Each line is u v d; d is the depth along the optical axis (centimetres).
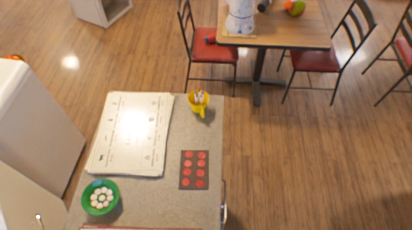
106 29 307.9
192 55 219.0
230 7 174.5
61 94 252.2
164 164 96.9
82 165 210.8
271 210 191.6
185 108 111.3
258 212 190.8
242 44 179.6
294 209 192.0
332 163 212.8
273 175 206.9
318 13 199.8
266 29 188.3
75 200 89.1
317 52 218.5
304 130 230.6
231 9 174.2
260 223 186.4
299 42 180.6
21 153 150.3
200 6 334.8
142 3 338.0
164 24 313.5
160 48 289.5
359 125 233.8
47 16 321.9
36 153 162.3
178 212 87.1
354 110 243.2
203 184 92.2
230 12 176.8
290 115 239.6
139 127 103.7
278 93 254.2
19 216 120.8
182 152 99.2
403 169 210.0
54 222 155.2
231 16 177.7
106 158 96.1
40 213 144.0
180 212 87.1
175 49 288.7
